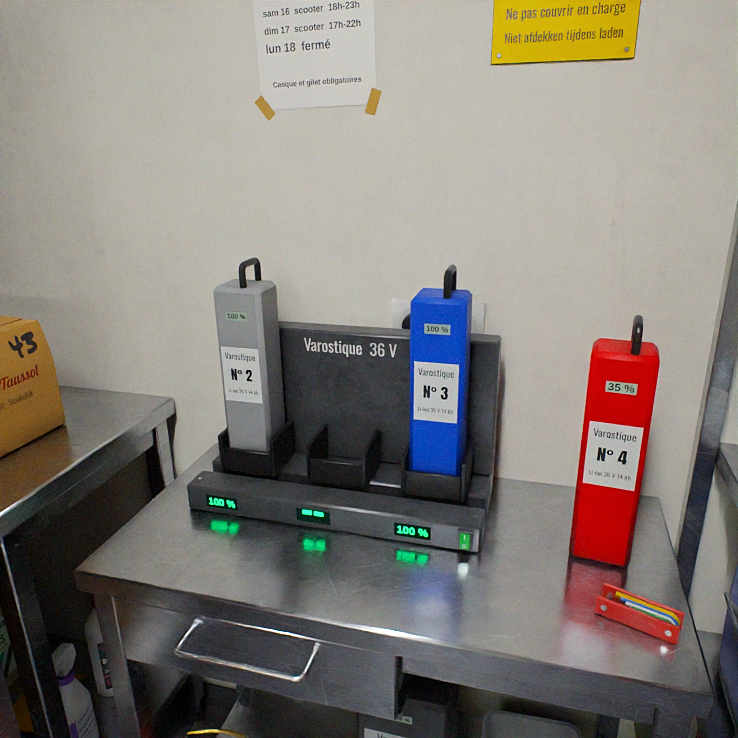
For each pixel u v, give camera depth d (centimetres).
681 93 92.5
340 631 85.3
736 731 76.9
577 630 82.9
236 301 103.6
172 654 97.4
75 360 140.7
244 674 94.5
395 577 93.5
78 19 113.9
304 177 112.3
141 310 131.3
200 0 106.9
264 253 119.4
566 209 102.2
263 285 105.1
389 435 114.0
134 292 130.3
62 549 163.0
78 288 133.8
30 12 115.9
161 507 112.4
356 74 103.9
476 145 102.6
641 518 106.9
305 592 90.6
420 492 105.0
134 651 99.6
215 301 104.8
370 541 101.9
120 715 107.4
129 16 111.1
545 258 105.6
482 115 100.9
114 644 101.5
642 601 84.1
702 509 109.0
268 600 89.2
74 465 107.5
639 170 97.4
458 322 94.4
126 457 124.7
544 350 110.9
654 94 93.5
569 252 104.3
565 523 105.9
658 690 74.7
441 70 100.3
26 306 139.3
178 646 92.0
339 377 112.8
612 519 92.3
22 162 127.2
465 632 82.8
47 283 135.6
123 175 121.9
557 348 110.2
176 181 119.3
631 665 77.3
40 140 124.3
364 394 112.6
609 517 92.4
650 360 83.3
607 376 85.8
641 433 86.6
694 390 106.2
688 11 89.0
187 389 134.9
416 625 84.2
